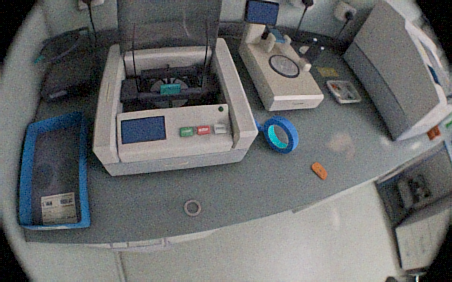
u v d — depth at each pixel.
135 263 1.058
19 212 0.300
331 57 0.849
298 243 1.306
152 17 0.603
